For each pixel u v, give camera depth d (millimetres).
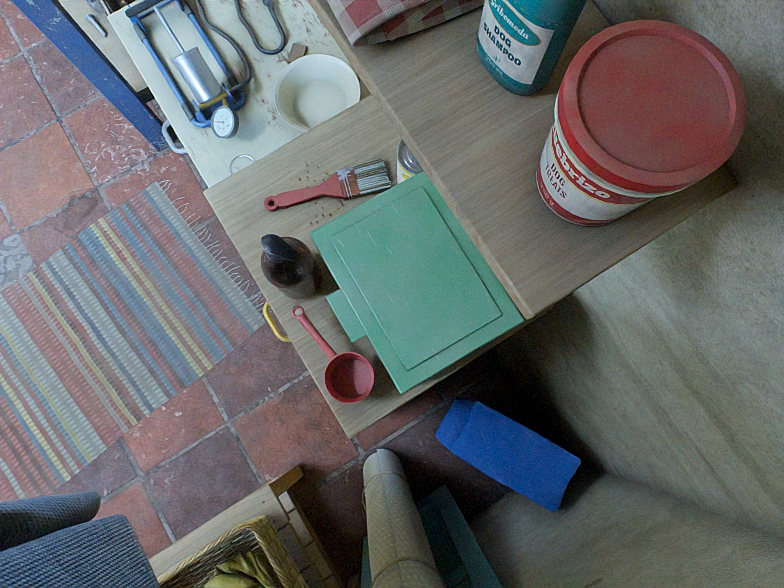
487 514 1453
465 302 680
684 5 371
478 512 1514
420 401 1574
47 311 1633
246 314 1625
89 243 1673
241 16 1112
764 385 525
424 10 417
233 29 1115
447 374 837
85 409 1576
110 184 1715
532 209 405
